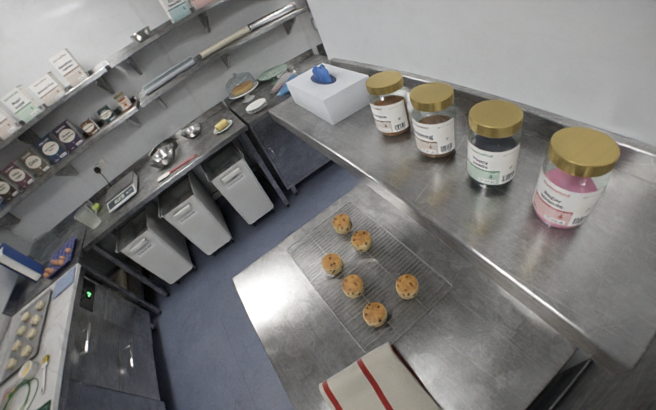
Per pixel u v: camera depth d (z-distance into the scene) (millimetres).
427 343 682
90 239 1758
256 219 2462
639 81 243
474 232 329
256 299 960
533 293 258
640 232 247
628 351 193
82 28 1579
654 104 242
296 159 2403
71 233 1976
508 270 284
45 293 1495
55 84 1531
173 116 2249
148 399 1452
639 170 280
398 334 709
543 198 278
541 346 572
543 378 530
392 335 729
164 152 2102
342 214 998
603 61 263
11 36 1381
